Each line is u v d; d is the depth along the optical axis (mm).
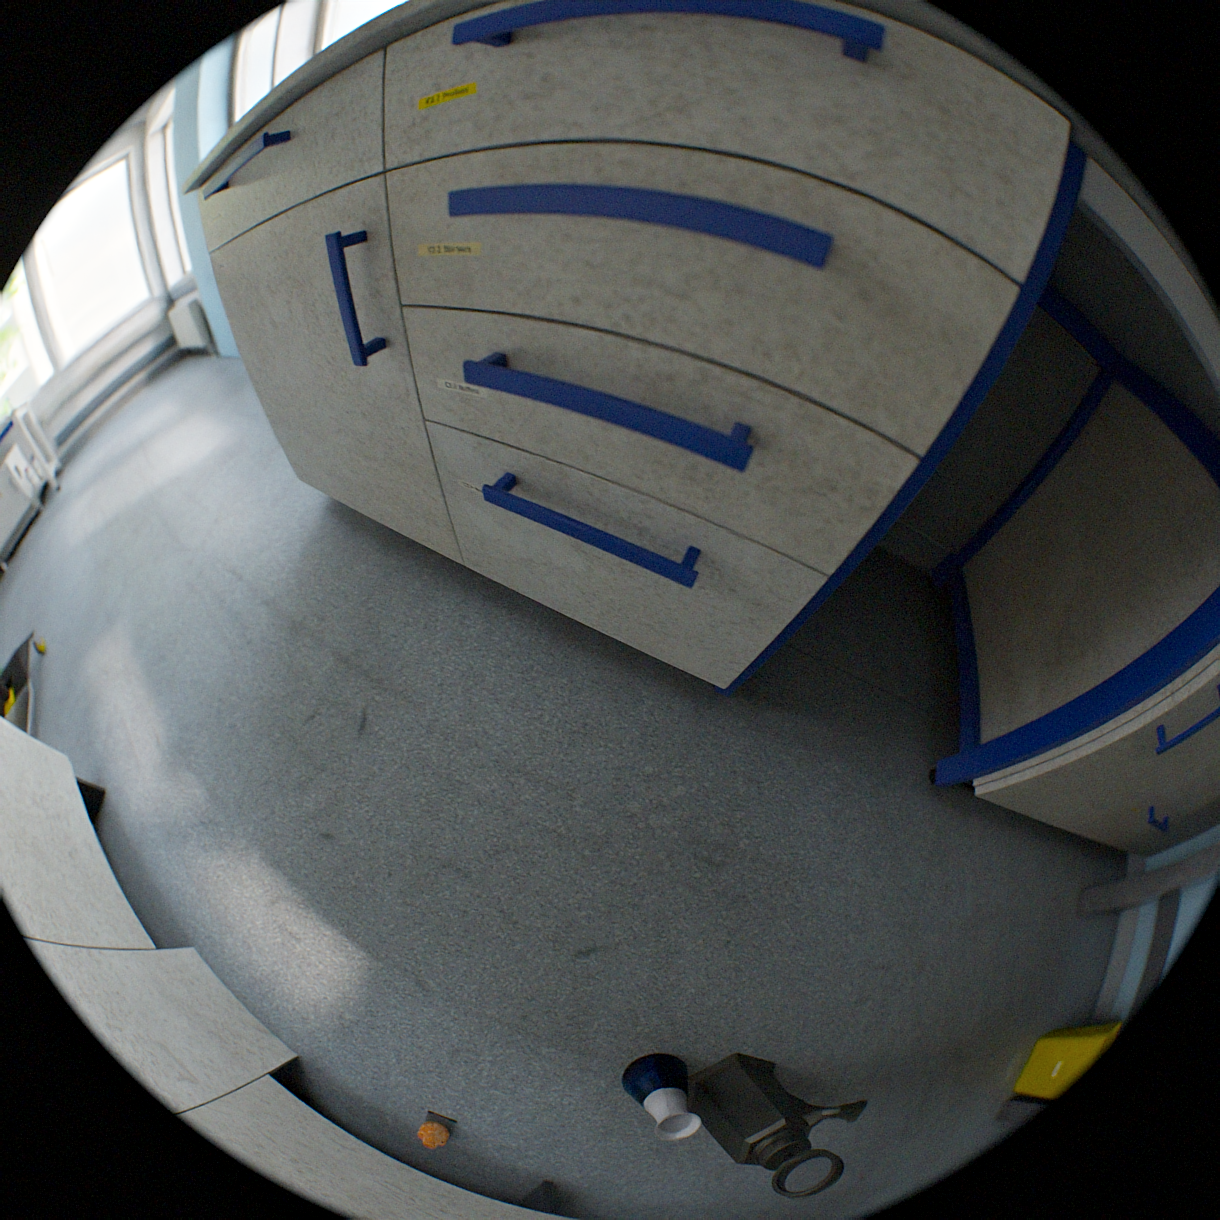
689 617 496
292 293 325
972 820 561
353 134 141
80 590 594
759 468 297
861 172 102
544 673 706
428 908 454
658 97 106
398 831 517
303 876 434
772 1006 385
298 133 126
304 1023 262
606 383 299
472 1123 210
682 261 198
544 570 568
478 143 155
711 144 125
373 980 359
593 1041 351
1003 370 463
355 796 535
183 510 847
